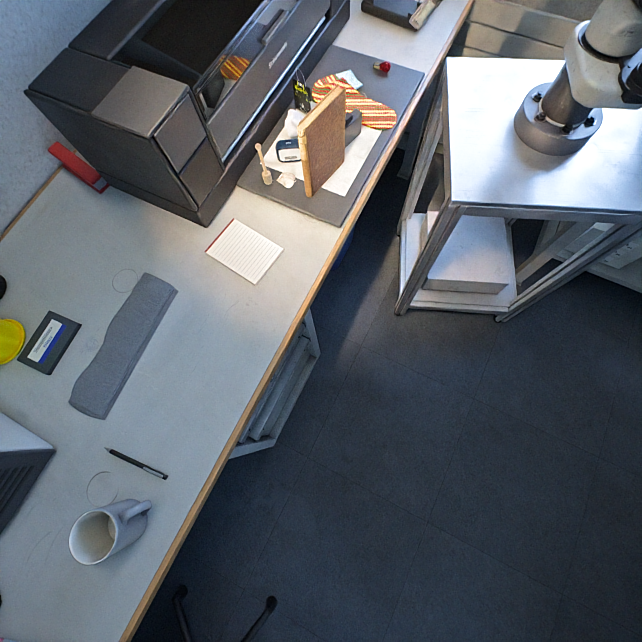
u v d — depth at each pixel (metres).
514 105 0.795
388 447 1.324
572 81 0.606
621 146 0.748
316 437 1.346
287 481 1.303
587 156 0.744
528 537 1.213
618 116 0.773
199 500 0.620
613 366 1.377
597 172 0.730
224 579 1.215
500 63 0.836
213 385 0.682
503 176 0.737
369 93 0.870
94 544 0.562
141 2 0.647
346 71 0.891
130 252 0.782
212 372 0.690
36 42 0.724
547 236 1.332
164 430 0.660
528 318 1.452
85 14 0.783
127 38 0.623
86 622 0.571
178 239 0.787
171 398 0.678
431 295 1.343
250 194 0.815
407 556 1.212
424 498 1.265
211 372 0.690
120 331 0.714
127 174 0.708
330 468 1.310
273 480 1.306
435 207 1.634
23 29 0.695
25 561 0.602
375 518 1.253
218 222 0.795
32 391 0.695
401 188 1.674
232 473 1.320
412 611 1.163
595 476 1.261
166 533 0.607
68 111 0.576
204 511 1.284
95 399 0.674
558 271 1.024
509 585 1.172
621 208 0.702
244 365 0.692
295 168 0.809
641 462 1.267
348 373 1.416
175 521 0.612
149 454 0.648
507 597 1.162
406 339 1.448
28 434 0.644
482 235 1.299
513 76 0.822
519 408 1.345
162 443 0.653
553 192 0.720
